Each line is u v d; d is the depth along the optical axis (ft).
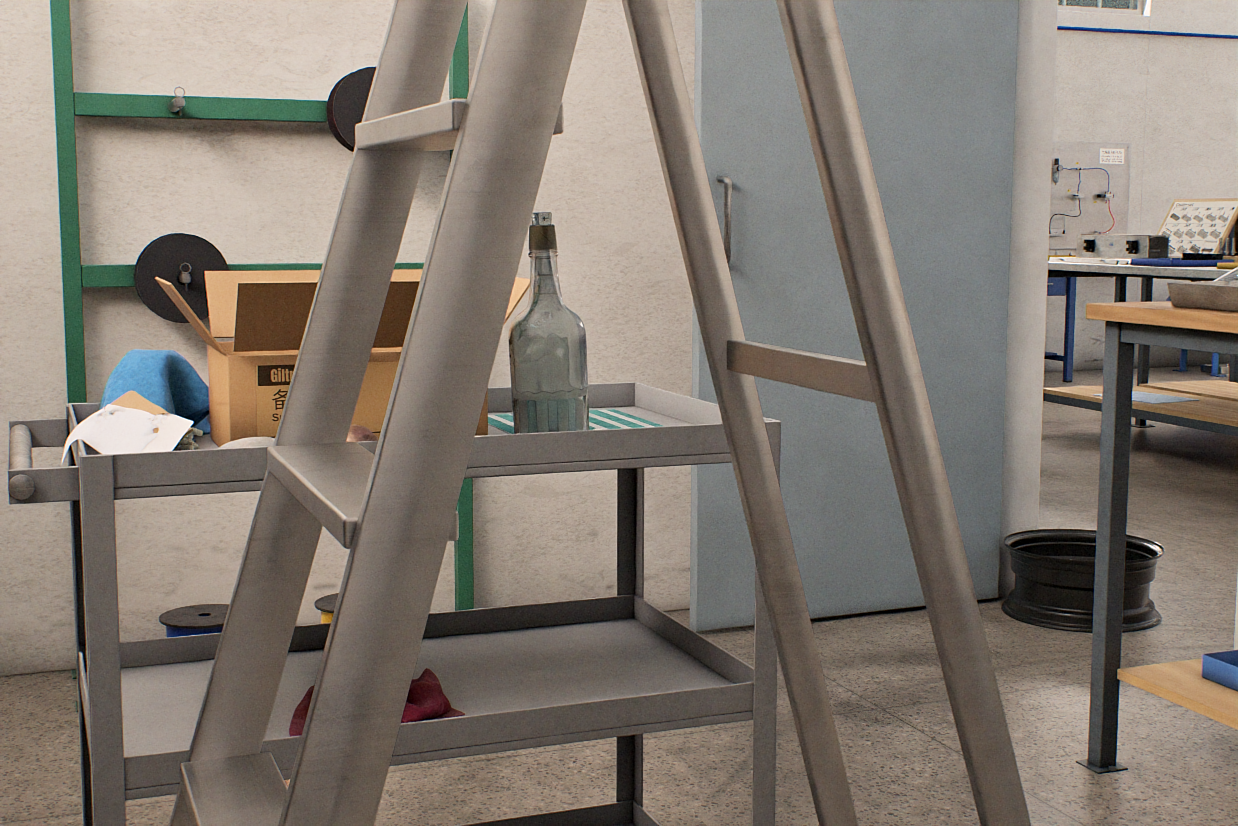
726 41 12.391
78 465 5.554
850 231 3.826
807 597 13.305
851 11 12.810
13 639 11.751
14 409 11.560
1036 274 14.044
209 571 12.226
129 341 11.801
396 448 3.369
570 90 12.844
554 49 3.425
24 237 11.446
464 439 3.423
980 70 13.380
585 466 5.774
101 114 11.340
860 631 13.105
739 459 4.949
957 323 13.592
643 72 4.661
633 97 13.054
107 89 11.534
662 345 13.419
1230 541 16.813
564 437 5.729
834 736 5.236
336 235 4.446
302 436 4.499
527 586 13.225
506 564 13.131
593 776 9.701
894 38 13.003
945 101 13.275
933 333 13.504
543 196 12.867
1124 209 35.107
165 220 11.793
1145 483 20.437
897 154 13.147
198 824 4.064
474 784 9.558
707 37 12.321
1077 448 23.490
